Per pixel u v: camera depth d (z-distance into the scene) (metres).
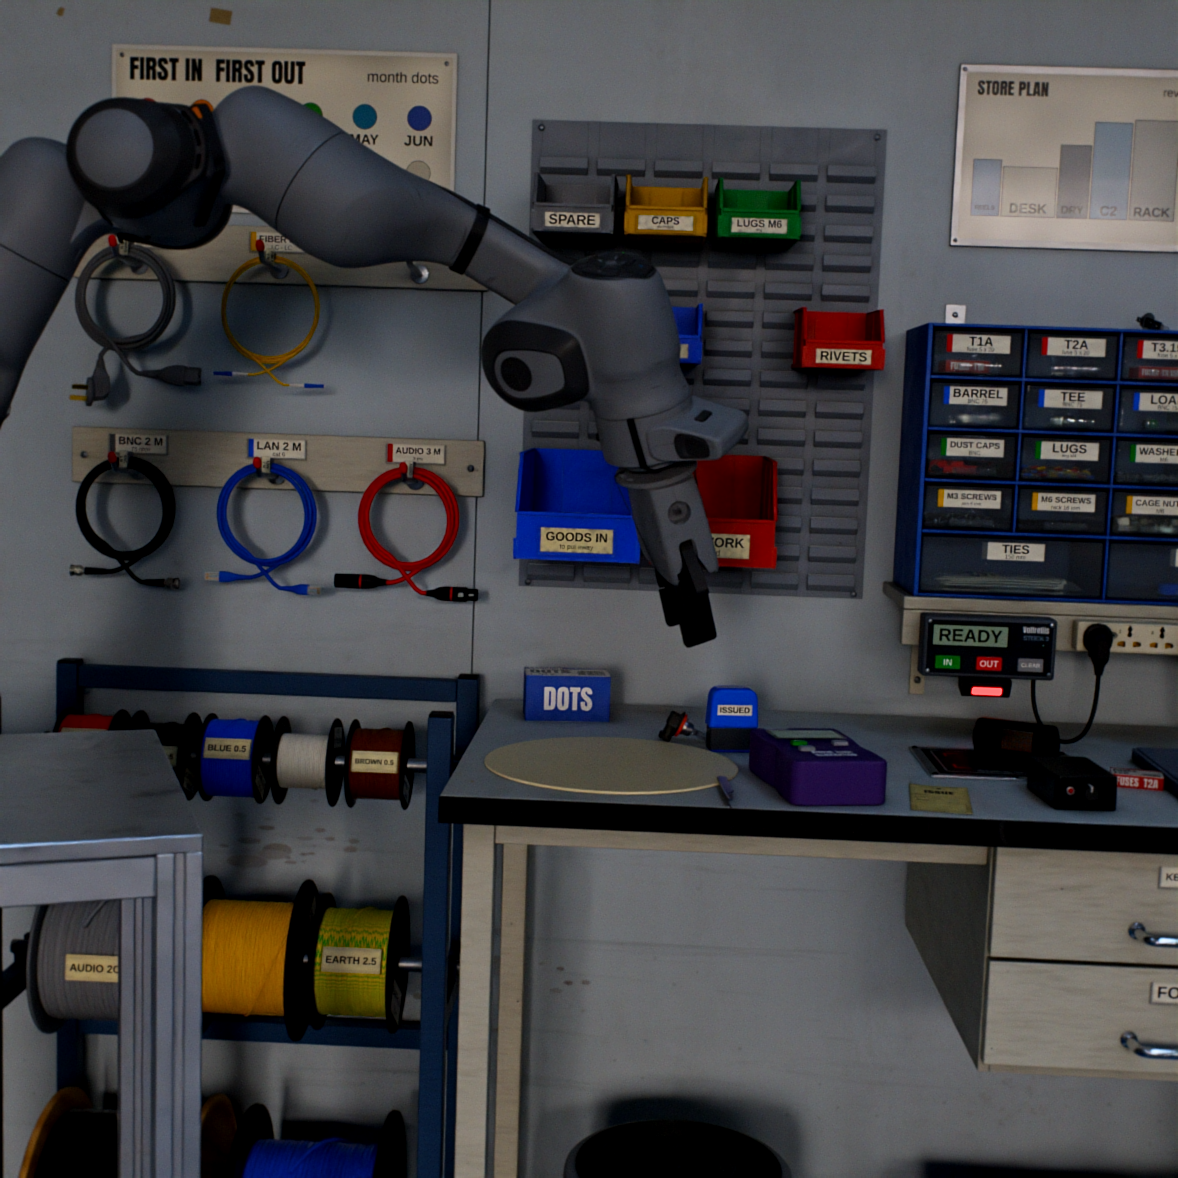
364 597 2.156
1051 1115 2.196
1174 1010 1.597
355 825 2.189
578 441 2.121
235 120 1.419
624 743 1.858
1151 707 2.133
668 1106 2.215
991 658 1.912
